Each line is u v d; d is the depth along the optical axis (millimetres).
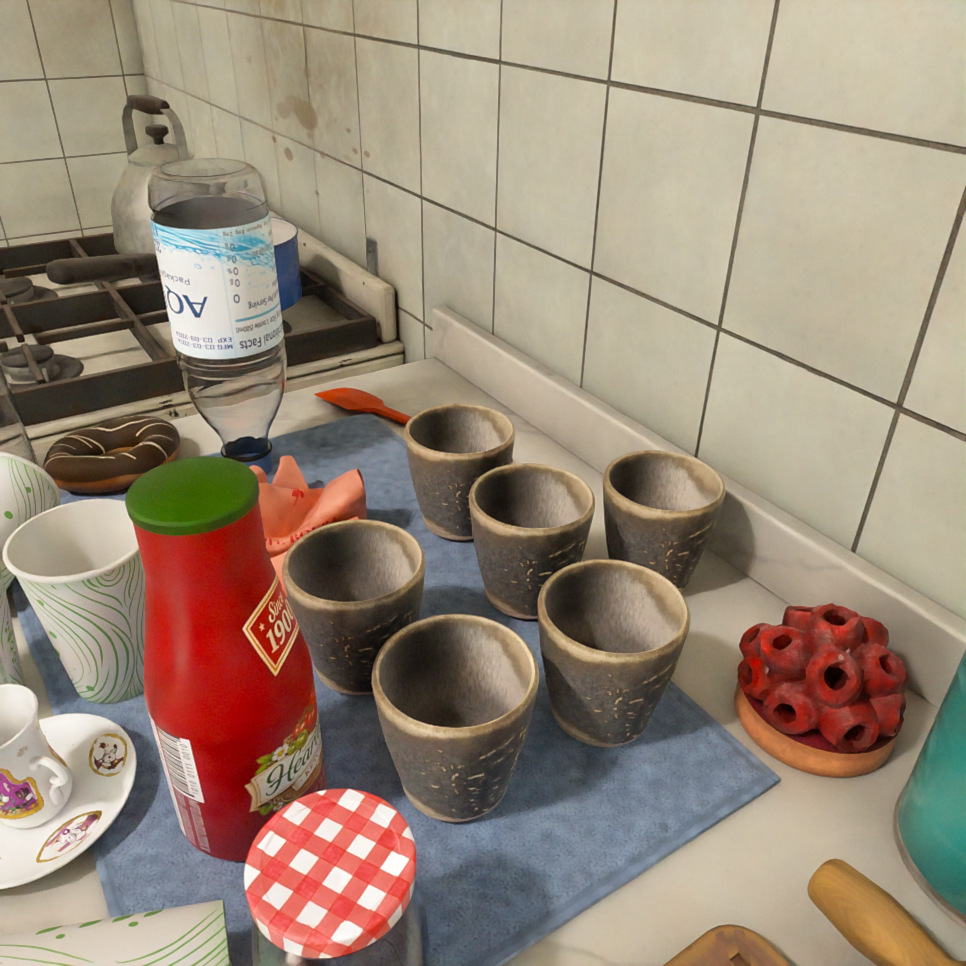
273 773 407
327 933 304
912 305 495
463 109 826
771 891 432
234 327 646
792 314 568
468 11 775
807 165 528
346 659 500
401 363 1094
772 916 421
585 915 420
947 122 450
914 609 532
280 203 1318
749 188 569
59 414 894
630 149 652
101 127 1783
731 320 615
